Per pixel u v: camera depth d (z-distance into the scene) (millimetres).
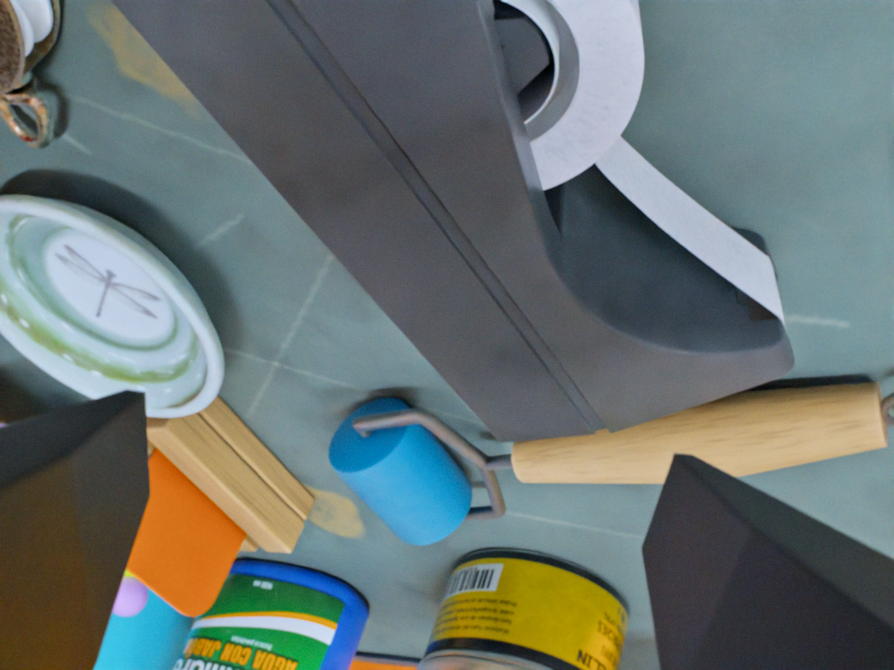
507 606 321
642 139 188
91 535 53
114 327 290
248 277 263
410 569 383
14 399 381
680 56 170
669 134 185
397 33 121
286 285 261
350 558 393
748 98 172
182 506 317
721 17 161
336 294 257
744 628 51
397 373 277
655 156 190
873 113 166
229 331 287
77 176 252
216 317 284
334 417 307
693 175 190
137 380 299
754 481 265
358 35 120
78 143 241
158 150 234
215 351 256
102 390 300
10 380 367
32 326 292
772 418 219
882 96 162
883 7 149
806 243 194
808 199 186
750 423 221
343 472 271
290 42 121
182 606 310
